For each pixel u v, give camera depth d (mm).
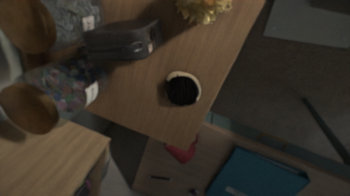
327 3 904
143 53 281
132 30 263
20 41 280
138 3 354
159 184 908
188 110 442
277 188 710
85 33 281
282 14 1114
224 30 344
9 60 405
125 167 1079
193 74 397
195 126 460
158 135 500
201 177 821
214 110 1538
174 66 398
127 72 430
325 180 686
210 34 352
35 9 250
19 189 345
